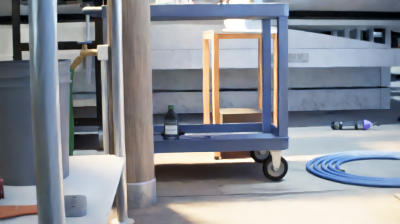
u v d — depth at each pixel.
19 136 1.692
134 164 2.378
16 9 3.551
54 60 0.795
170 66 4.867
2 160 1.709
